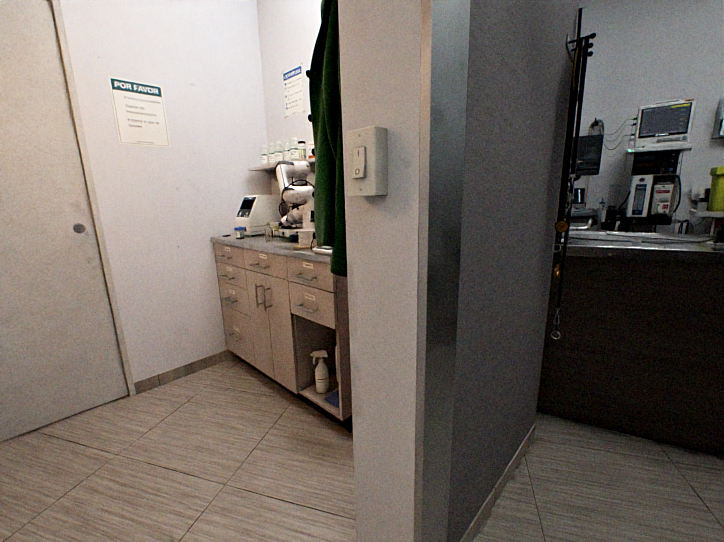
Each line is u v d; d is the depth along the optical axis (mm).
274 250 1649
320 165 773
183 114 1969
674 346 1399
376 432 739
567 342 1596
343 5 590
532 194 1069
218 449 1536
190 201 2065
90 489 1331
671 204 2721
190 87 1976
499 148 835
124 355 1914
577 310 1548
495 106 786
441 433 700
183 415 1785
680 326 1375
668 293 1372
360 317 707
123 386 1952
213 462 1460
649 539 1082
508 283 1018
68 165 1643
